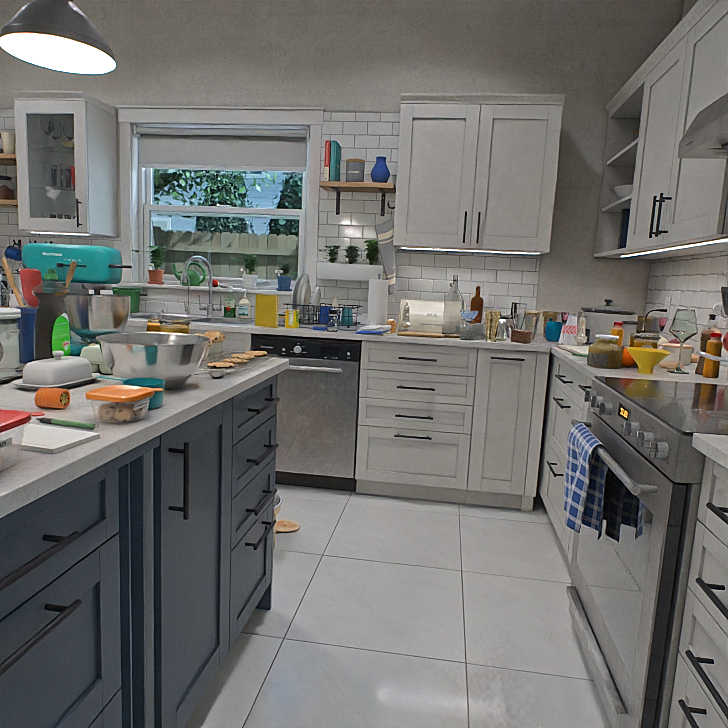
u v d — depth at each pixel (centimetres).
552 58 328.8
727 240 192.5
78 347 178.6
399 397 306.2
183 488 121.0
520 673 180.4
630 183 330.2
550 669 183.0
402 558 251.5
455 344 295.2
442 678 176.3
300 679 172.8
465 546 266.2
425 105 310.7
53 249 180.7
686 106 216.6
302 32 346.0
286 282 365.5
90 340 184.3
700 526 121.0
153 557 121.1
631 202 275.1
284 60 349.8
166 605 124.3
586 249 340.3
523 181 309.7
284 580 228.5
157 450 117.2
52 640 88.2
